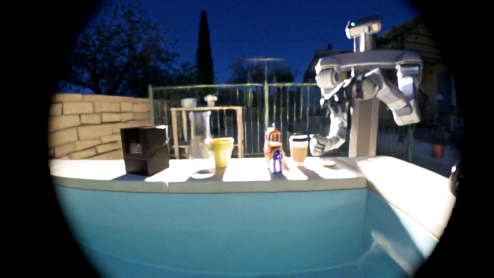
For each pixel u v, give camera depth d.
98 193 0.547
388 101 0.595
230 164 0.708
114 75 6.973
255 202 0.550
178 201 0.550
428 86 6.419
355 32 0.910
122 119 2.104
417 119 0.636
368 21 0.845
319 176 0.560
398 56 0.847
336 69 0.967
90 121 1.603
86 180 0.541
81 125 1.545
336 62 0.965
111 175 0.583
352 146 1.143
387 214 0.448
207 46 14.142
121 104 2.079
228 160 0.687
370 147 1.089
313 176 0.562
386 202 0.455
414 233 0.347
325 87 1.034
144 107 2.571
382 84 0.489
